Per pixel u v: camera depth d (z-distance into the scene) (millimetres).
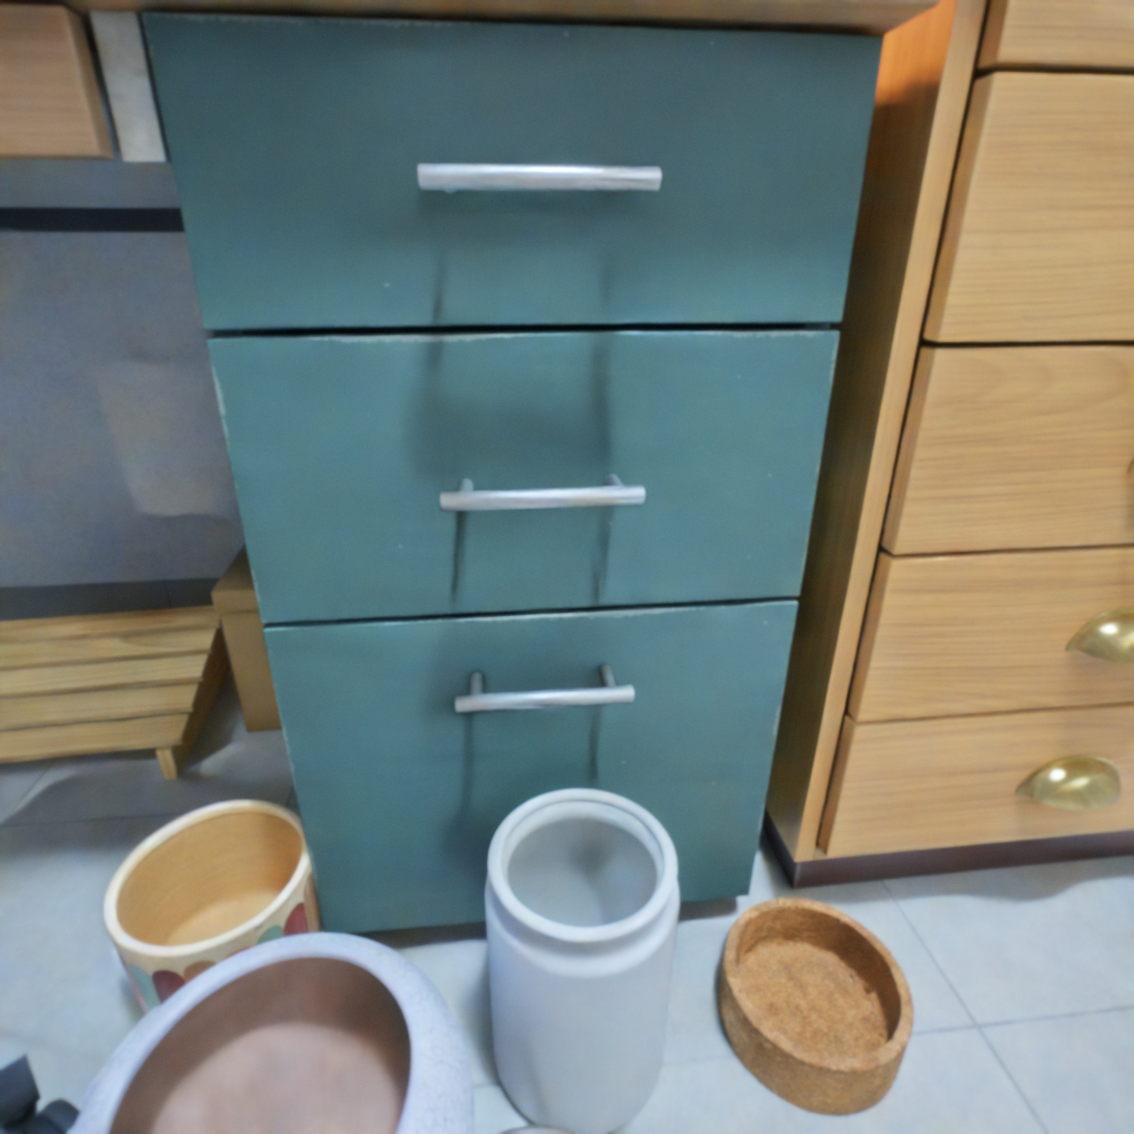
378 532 466
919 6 353
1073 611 540
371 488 454
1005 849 709
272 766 877
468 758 550
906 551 501
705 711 556
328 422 433
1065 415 471
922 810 612
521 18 370
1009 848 709
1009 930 654
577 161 389
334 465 445
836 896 692
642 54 372
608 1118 488
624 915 572
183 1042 464
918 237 430
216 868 649
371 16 367
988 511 495
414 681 516
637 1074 483
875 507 504
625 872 552
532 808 515
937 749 584
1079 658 560
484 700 485
